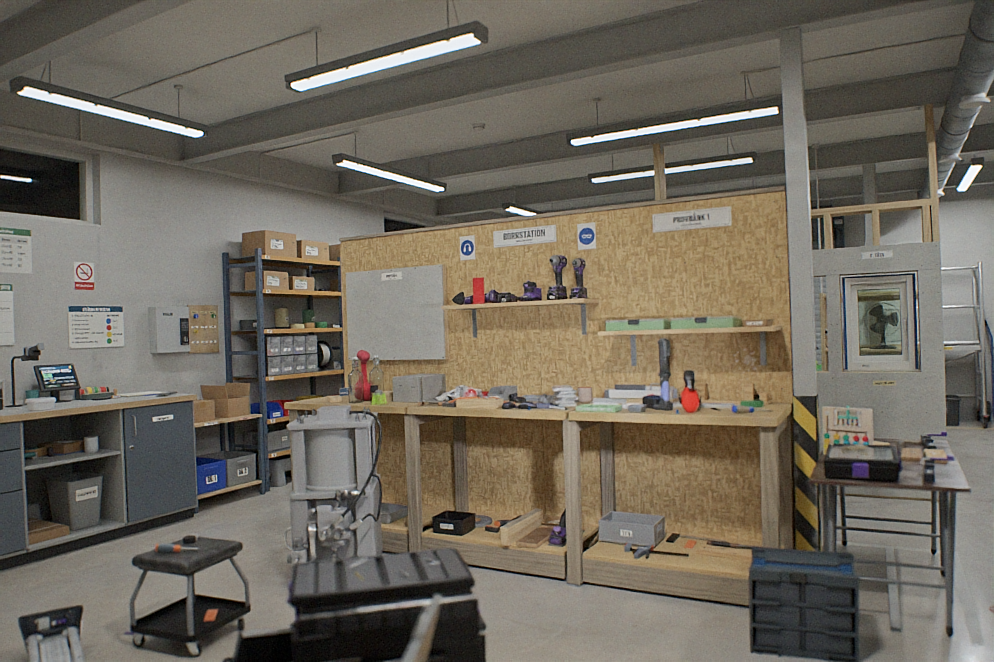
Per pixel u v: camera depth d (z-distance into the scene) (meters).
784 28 3.479
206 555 2.927
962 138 4.887
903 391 4.858
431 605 2.031
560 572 3.586
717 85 5.041
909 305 4.900
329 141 6.209
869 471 2.873
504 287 4.322
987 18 2.890
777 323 3.560
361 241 4.859
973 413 8.325
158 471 4.788
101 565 4.017
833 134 6.467
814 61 4.552
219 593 3.549
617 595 3.376
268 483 5.899
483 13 3.768
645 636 2.912
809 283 3.456
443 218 9.152
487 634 2.991
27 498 4.587
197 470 5.268
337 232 7.409
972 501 4.725
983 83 3.680
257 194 6.467
